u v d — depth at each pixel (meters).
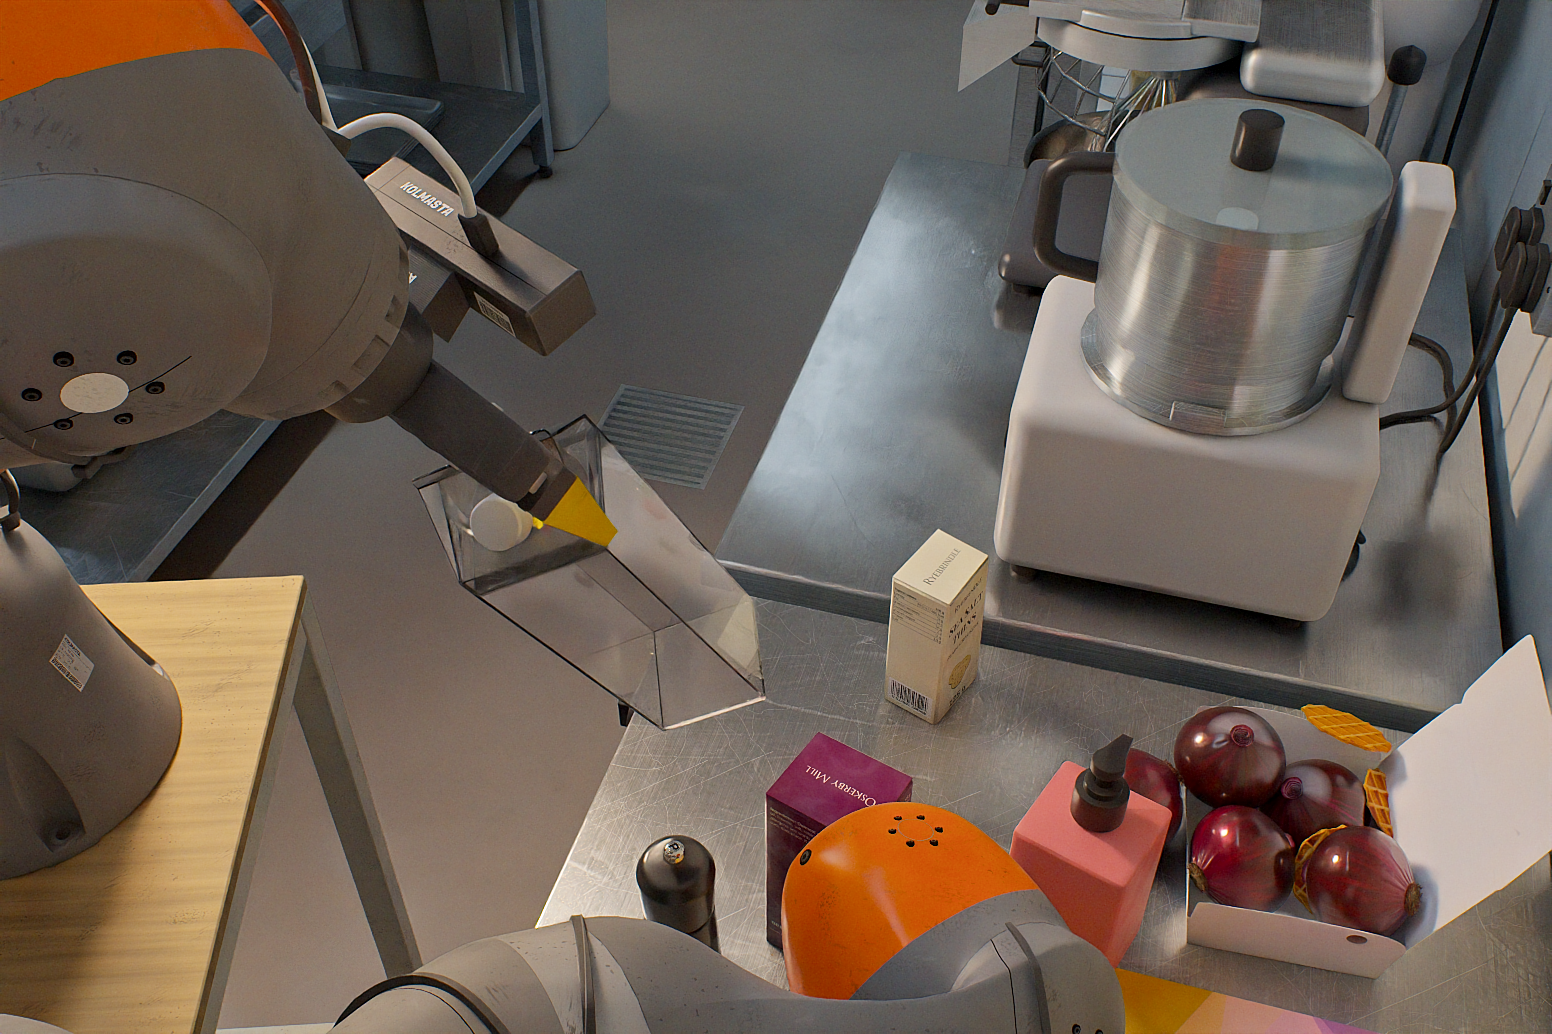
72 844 1.071
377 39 3.584
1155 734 1.156
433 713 2.334
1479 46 1.653
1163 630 1.224
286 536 2.634
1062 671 1.204
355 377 0.537
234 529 2.647
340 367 0.528
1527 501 1.318
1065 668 1.207
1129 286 1.086
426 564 2.582
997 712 1.172
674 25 4.192
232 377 0.453
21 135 0.397
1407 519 1.325
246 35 0.456
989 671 1.204
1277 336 1.057
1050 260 1.157
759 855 1.073
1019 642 1.244
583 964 0.561
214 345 0.435
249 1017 1.952
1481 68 1.887
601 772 2.249
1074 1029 0.618
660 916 0.874
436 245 0.597
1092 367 1.162
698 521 2.664
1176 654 1.206
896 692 1.167
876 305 1.571
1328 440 1.108
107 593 1.273
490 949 0.569
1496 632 1.223
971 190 1.747
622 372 2.991
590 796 2.216
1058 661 1.212
